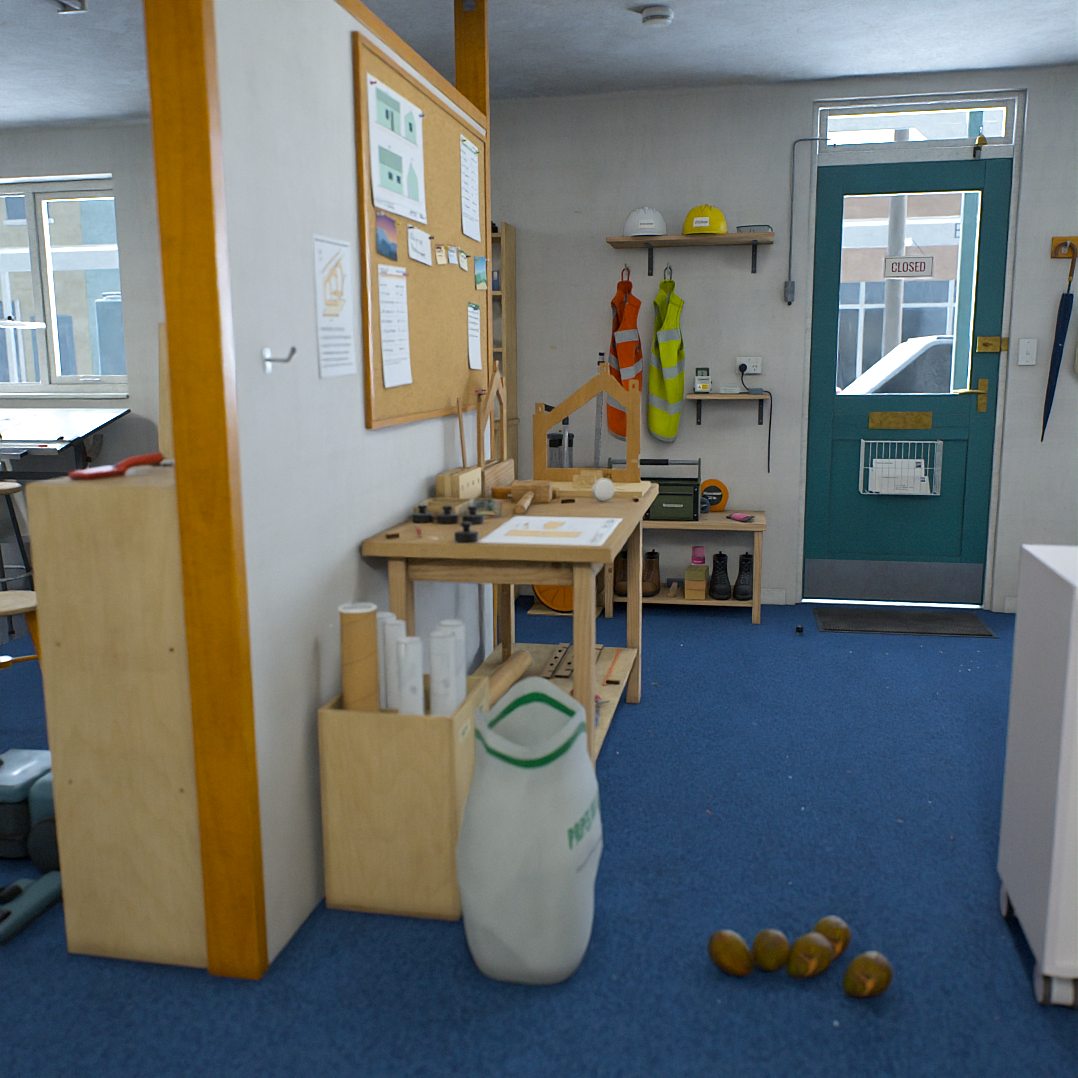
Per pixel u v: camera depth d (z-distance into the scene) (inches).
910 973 80.61
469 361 134.56
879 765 121.73
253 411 77.29
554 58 169.93
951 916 88.76
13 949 84.96
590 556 94.55
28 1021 75.64
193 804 79.74
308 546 87.66
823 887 93.81
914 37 160.38
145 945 82.83
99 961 83.15
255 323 77.23
